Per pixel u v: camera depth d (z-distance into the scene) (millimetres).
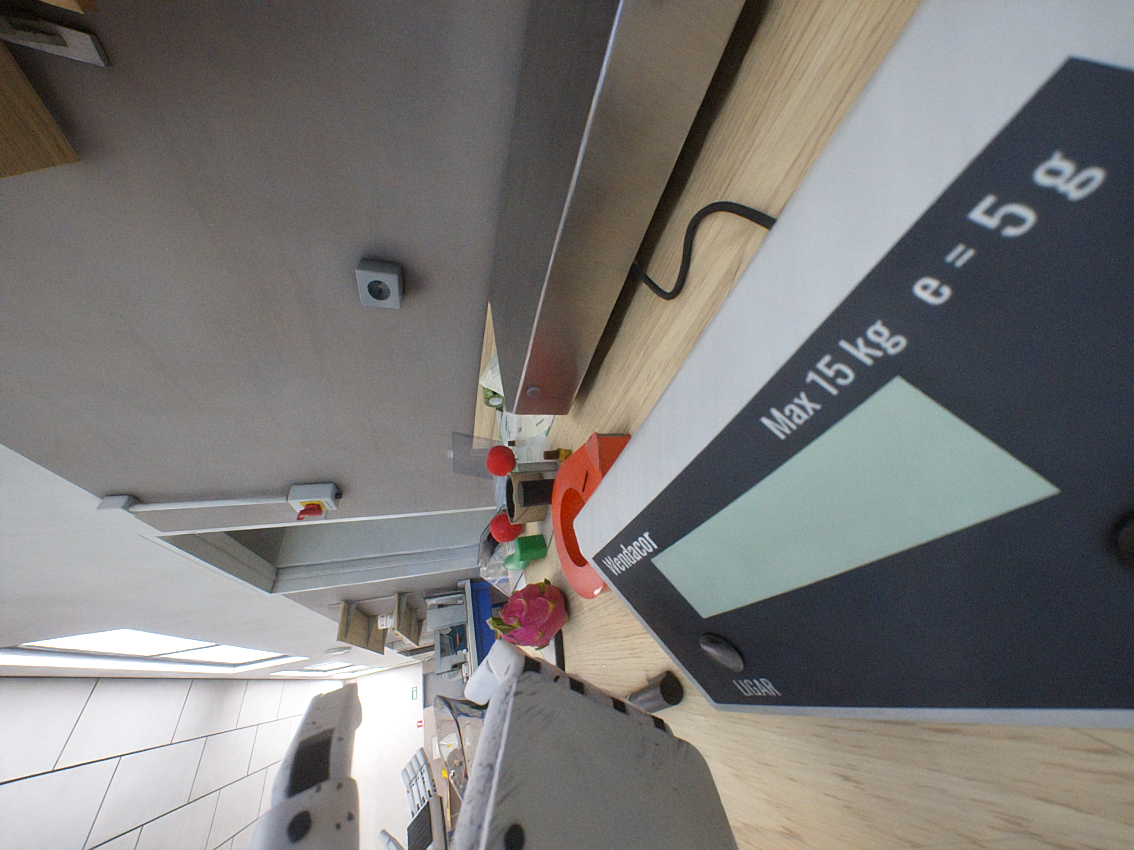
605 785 70
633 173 158
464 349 725
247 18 281
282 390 655
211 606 1494
